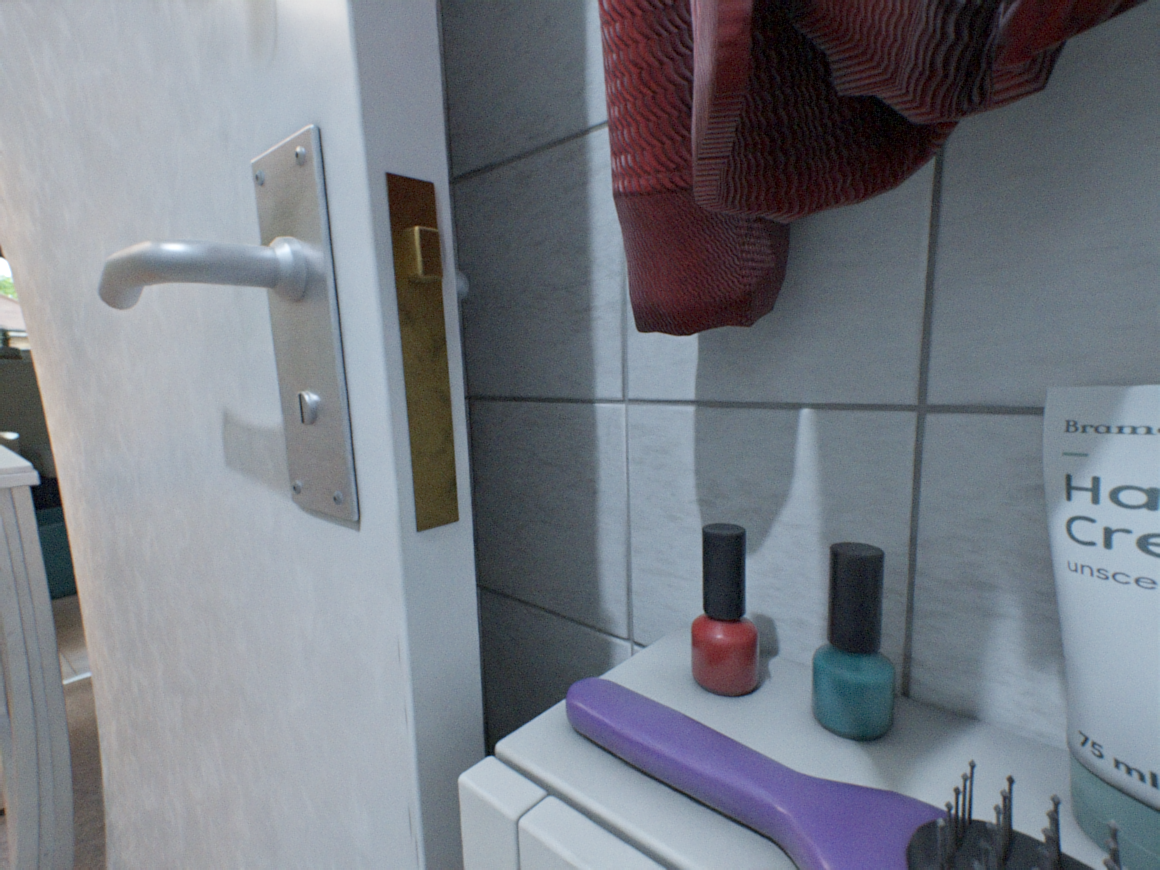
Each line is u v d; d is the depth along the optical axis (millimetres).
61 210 567
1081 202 219
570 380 391
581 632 419
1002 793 166
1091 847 201
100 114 439
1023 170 227
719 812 210
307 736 356
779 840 190
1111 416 190
